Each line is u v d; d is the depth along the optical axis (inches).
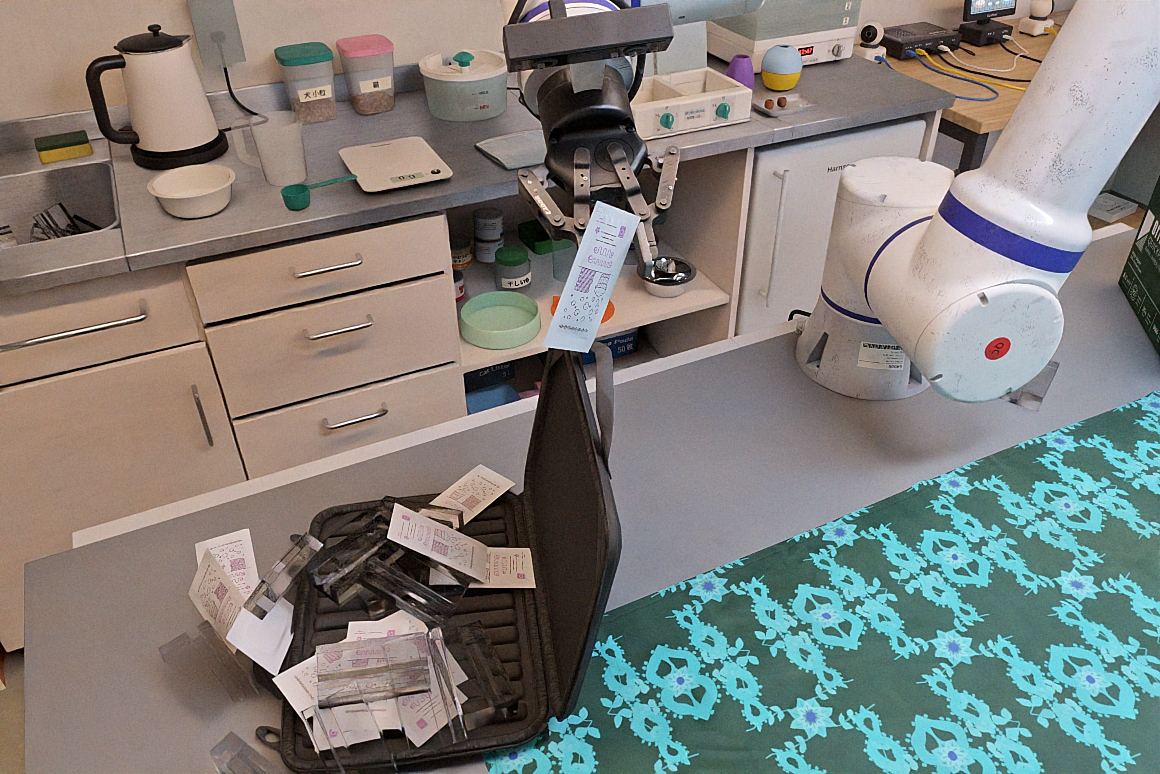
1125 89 34.18
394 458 45.86
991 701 34.15
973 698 34.27
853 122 77.74
